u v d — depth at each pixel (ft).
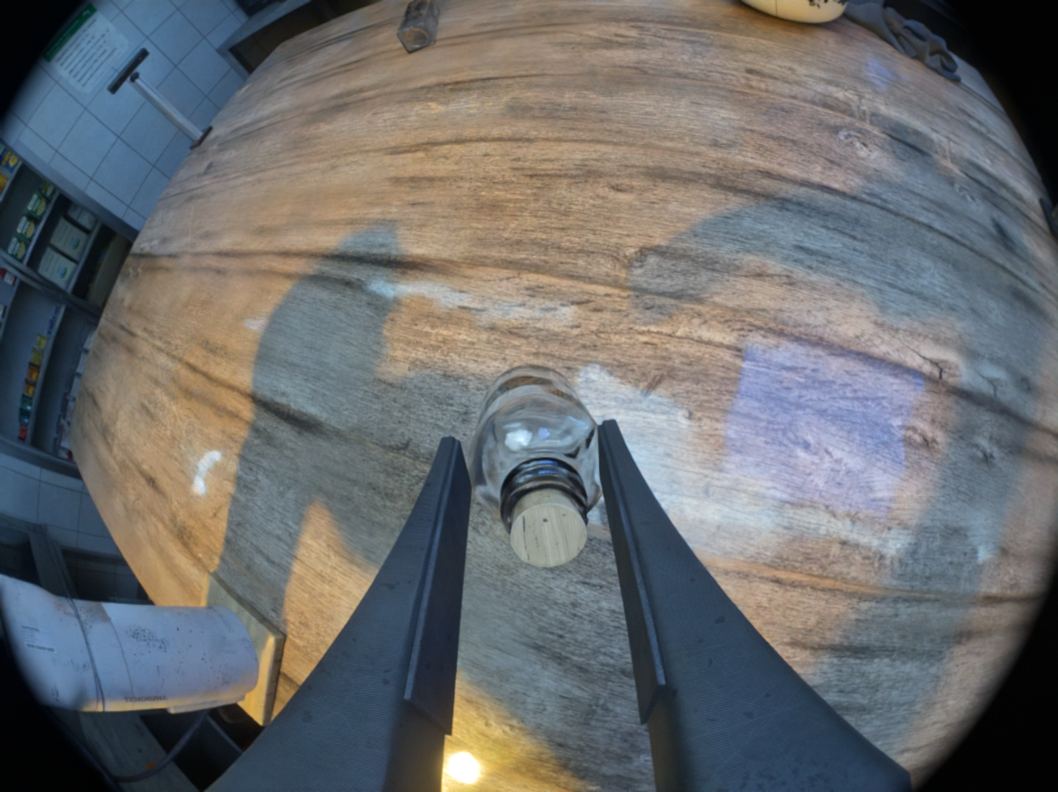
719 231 0.952
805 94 0.998
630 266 0.993
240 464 1.179
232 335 1.377
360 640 0.184
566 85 1.273
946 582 0.517
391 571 0.227
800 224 0.891
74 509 3.476
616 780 0.629
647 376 0.904
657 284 0.959
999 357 0.587
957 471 0.588
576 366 0.958
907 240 0.775
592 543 0.833
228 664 0.804
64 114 2.036
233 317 1.409
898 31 0.855
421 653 0.184
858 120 0.912
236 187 1.786
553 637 0.791
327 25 2.462
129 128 3.181
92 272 6.173
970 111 0.728
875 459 0.689
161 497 1.288
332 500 1.038
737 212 0.952
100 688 0.385
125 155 3.318
